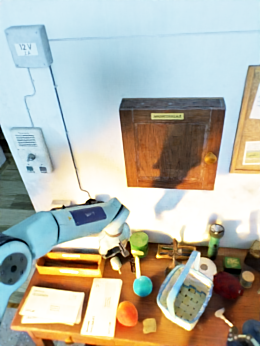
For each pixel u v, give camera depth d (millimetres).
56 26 768
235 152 922
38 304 1106
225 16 702
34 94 900
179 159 902
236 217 1138
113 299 1102
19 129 974
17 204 2721
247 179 1010
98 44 783
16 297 2004
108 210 759
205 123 811
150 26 738
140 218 1219
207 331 997
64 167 1090
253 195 1053
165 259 1227
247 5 681
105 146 1001
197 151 877
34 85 887
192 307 1059
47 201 1228
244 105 819
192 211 1150
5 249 491
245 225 1160
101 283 1156
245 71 778
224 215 1140
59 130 983
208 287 1034
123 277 1177
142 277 1104
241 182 1022
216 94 830
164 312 995
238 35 725
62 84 872
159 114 809
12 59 843
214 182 940
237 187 1039
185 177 950
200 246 1265
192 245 1272
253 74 761
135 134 865
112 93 870
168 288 1041
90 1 719
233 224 1165
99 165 1061
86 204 745
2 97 930
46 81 873
